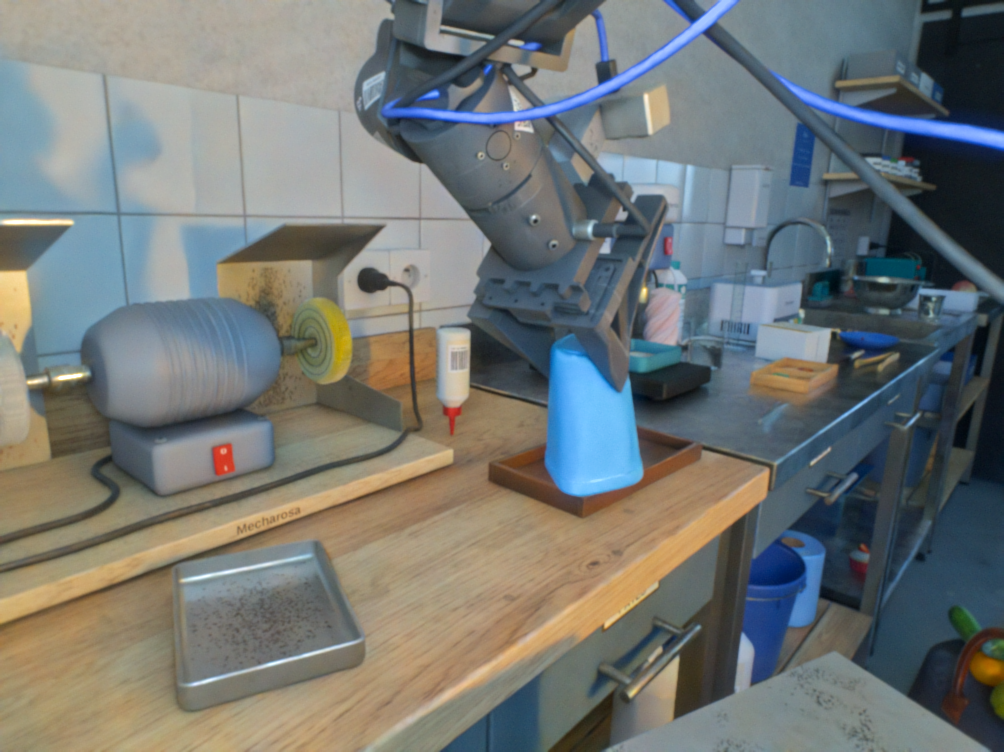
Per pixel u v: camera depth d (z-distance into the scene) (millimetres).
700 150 1794
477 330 1232
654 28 1527
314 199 953
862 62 2383
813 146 2418
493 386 1131
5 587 469
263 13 855
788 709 349
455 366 836
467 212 364
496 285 408
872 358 1393
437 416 958
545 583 536
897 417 1515
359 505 665
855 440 1243
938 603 2164
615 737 1228
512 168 335
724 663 926
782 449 865
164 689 407
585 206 394
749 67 247
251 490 625
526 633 472
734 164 1966
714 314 1622
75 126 722
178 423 661
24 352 663
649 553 593
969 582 2297
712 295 1622
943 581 2298
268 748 365
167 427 648
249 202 882
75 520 563
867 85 2387
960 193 3080
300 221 942
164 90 781
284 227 689
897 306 2184
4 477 651
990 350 3007
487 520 642
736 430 937
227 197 859
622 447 457
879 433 1396
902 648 1929
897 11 2912
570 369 437
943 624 2051
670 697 1148
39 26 686
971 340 2296
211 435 639
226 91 838
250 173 876
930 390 2461
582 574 551
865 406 1122
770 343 1404
